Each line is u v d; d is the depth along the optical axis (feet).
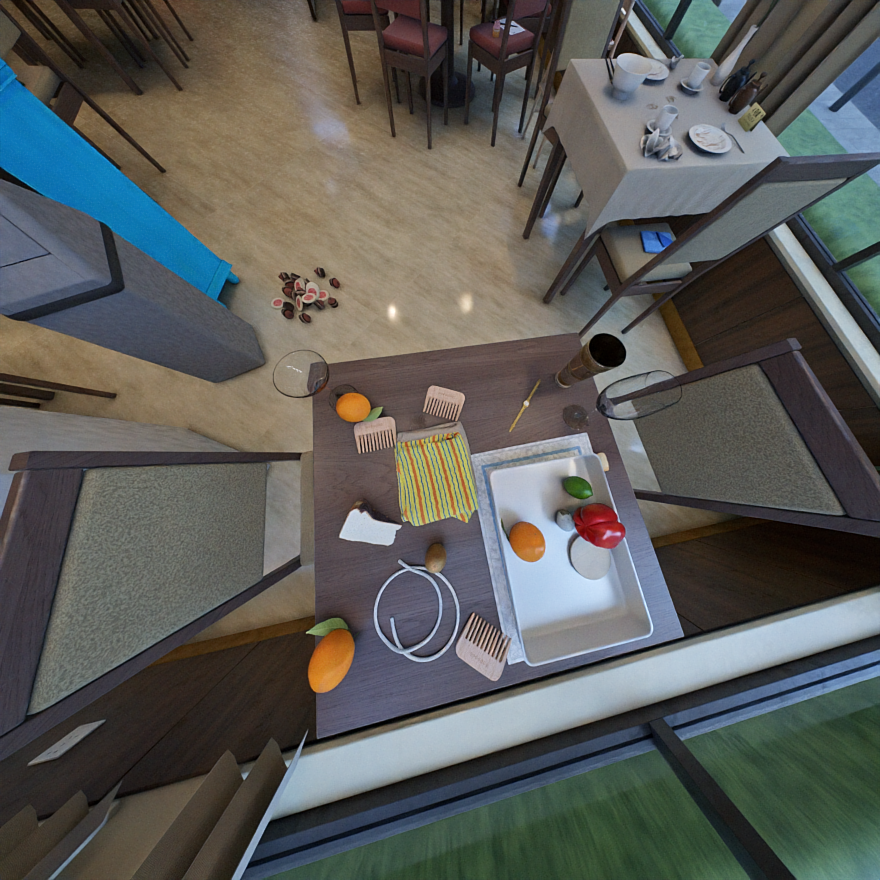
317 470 1.572
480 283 5.096
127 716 2.215
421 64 4.962
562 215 5.800
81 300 2.303
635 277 3.299
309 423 4.075
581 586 1.458
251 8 7.554
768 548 3.073
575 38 3.922
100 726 2.159
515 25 5.214
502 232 5.536
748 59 3.260
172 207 5.188
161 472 1.397
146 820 1.467
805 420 1.374
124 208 3.081
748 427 1.600
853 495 1.258
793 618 2.022
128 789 1.627
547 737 1.720
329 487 1.548
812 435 1.358
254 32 7.197
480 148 6.314
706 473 1.876
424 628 1.370
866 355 2.834
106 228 2.529
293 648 2.746
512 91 7.116
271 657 2.662
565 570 1.477
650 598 1.477
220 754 1.747
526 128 6.299
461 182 5.917
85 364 4.135
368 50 7.279
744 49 3.218
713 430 1.790
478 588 1.440
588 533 1.299
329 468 1.580
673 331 4.943
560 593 1.442
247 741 1.806
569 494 1.534
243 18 7.372
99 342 2.711
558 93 3.443
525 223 5.656
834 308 3.010
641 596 1.319
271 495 3.734
